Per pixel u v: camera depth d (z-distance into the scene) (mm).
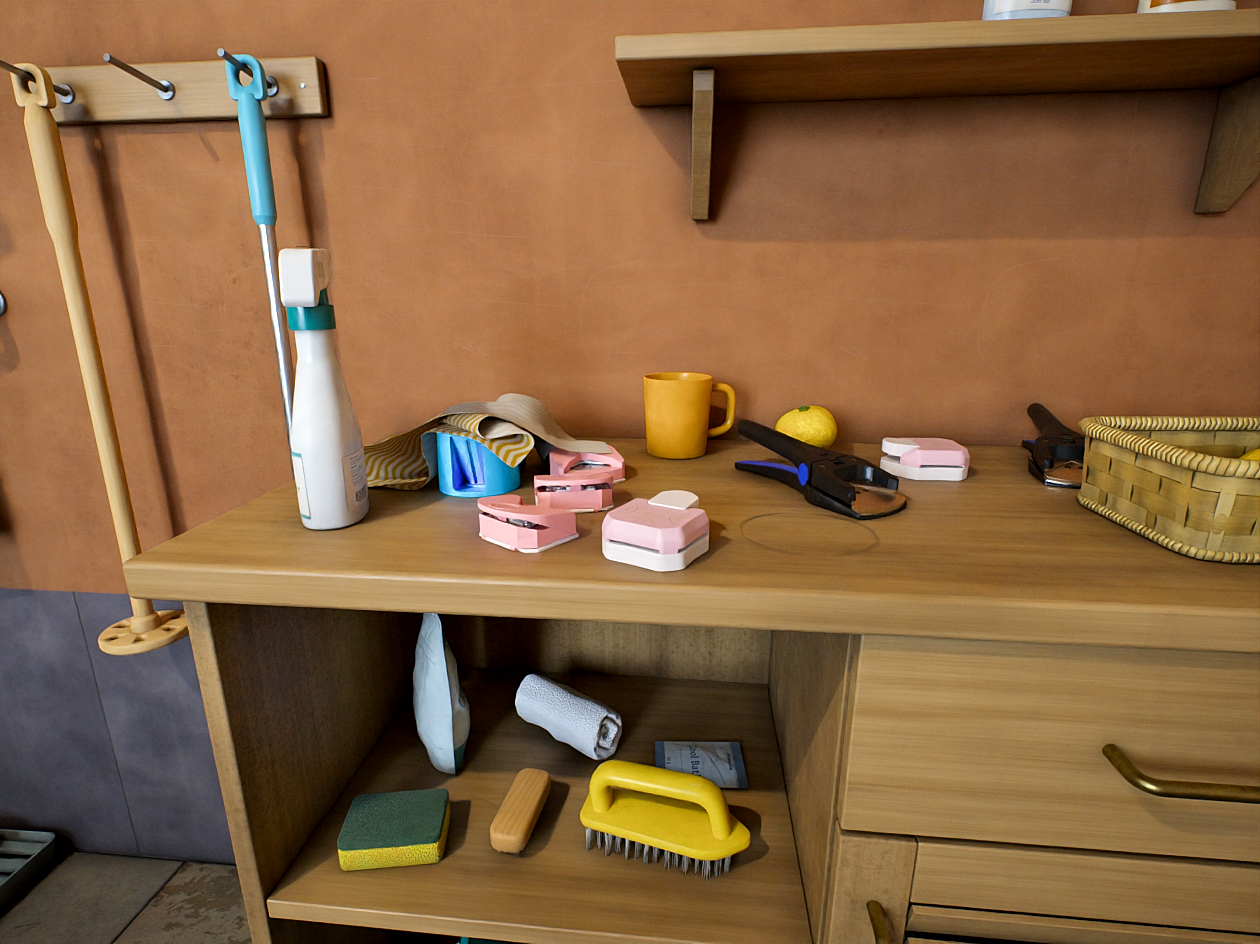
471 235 809
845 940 508
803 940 555
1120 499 532
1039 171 726
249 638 562
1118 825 456
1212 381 765
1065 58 594
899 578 437
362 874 619
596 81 748
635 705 868
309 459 509
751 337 807
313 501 519
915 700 446
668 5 720
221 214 834
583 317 822
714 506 582
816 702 569
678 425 727
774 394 822
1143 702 430
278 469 923
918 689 444
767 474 660
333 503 522
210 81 776
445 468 612
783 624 426
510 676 934
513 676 934
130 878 1110
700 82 619
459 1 741
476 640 946
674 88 679
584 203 785
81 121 806
